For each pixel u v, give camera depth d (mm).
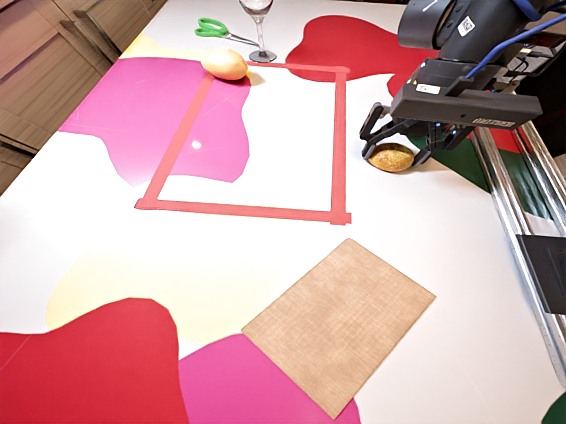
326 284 250
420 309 240
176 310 237
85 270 253
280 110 388
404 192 315
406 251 274
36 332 224
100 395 202
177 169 323
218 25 514
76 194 299
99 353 217
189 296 243
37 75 388
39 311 233
